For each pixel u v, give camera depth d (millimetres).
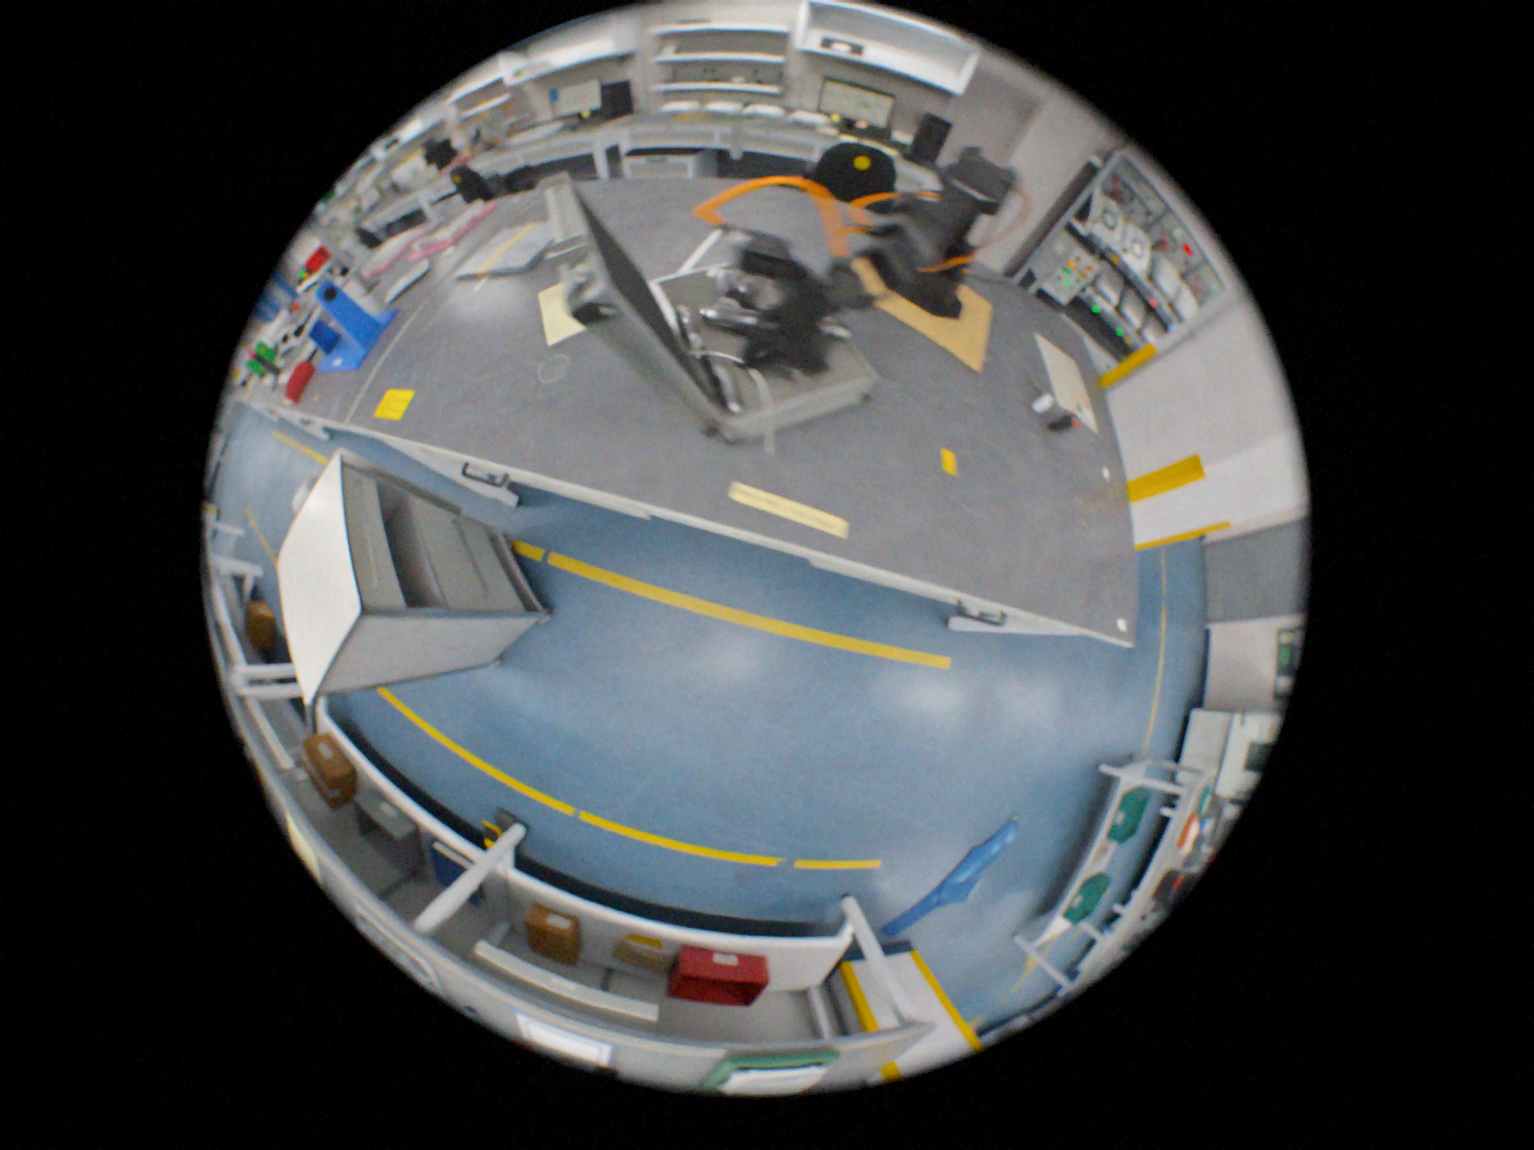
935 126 792
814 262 562
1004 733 1215
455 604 609
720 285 388
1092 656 1353
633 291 239
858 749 1158
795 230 593
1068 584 464
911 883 1007
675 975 579
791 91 910
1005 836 1072
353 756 650
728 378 374
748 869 996
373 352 427
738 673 1185
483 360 442
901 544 440
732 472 437
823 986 685
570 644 1139
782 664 1207
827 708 1186
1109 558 495
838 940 762
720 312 359
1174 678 1428
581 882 883
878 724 1187
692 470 433
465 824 855
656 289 433
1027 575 456
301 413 360
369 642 367
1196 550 1858
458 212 535
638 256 526
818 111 978
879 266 217
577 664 1126
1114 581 485
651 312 281
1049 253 1315
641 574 1224
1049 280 1410
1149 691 1361
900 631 1274
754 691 1176
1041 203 1026
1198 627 1624
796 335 284
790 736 1150
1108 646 1382
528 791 970
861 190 1029
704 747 1112
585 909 710
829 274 244
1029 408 543
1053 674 1303
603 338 183
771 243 203
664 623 1196
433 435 404
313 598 277
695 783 1075
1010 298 656
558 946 534
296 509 289
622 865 941
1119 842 746
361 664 368
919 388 506
